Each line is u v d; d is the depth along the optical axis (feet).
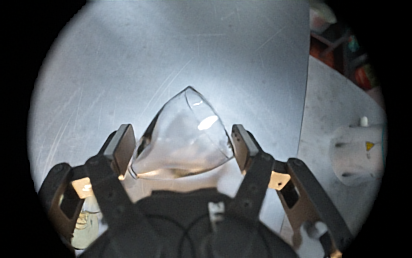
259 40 0.668
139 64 0.565
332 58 4.690
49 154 0.463
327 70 1.290
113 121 0.517
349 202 1.109
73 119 0.496
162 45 0.592
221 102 0.589
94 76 0.531
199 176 0.531
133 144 0.395
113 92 0.533
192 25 0.628
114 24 0.577
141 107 0.540
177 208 0.206
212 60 0.613
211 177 0.537
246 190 0.215
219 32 0.642
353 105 1.277
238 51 0.640
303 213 0.238
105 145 0.318
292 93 0.646
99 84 0.530
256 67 0.640
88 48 0.544
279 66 0.660
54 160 0.463
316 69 1.267
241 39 0.653
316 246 0.188
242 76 0.622
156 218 0.192
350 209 1.101
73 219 0.226
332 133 1.181
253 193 0.212
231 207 0.192
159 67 0.574
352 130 1.081
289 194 0.308
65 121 0.490
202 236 0.178
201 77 0.593
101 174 0.235
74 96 0.508
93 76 0.531
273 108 0.619
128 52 0.566
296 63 0.680
